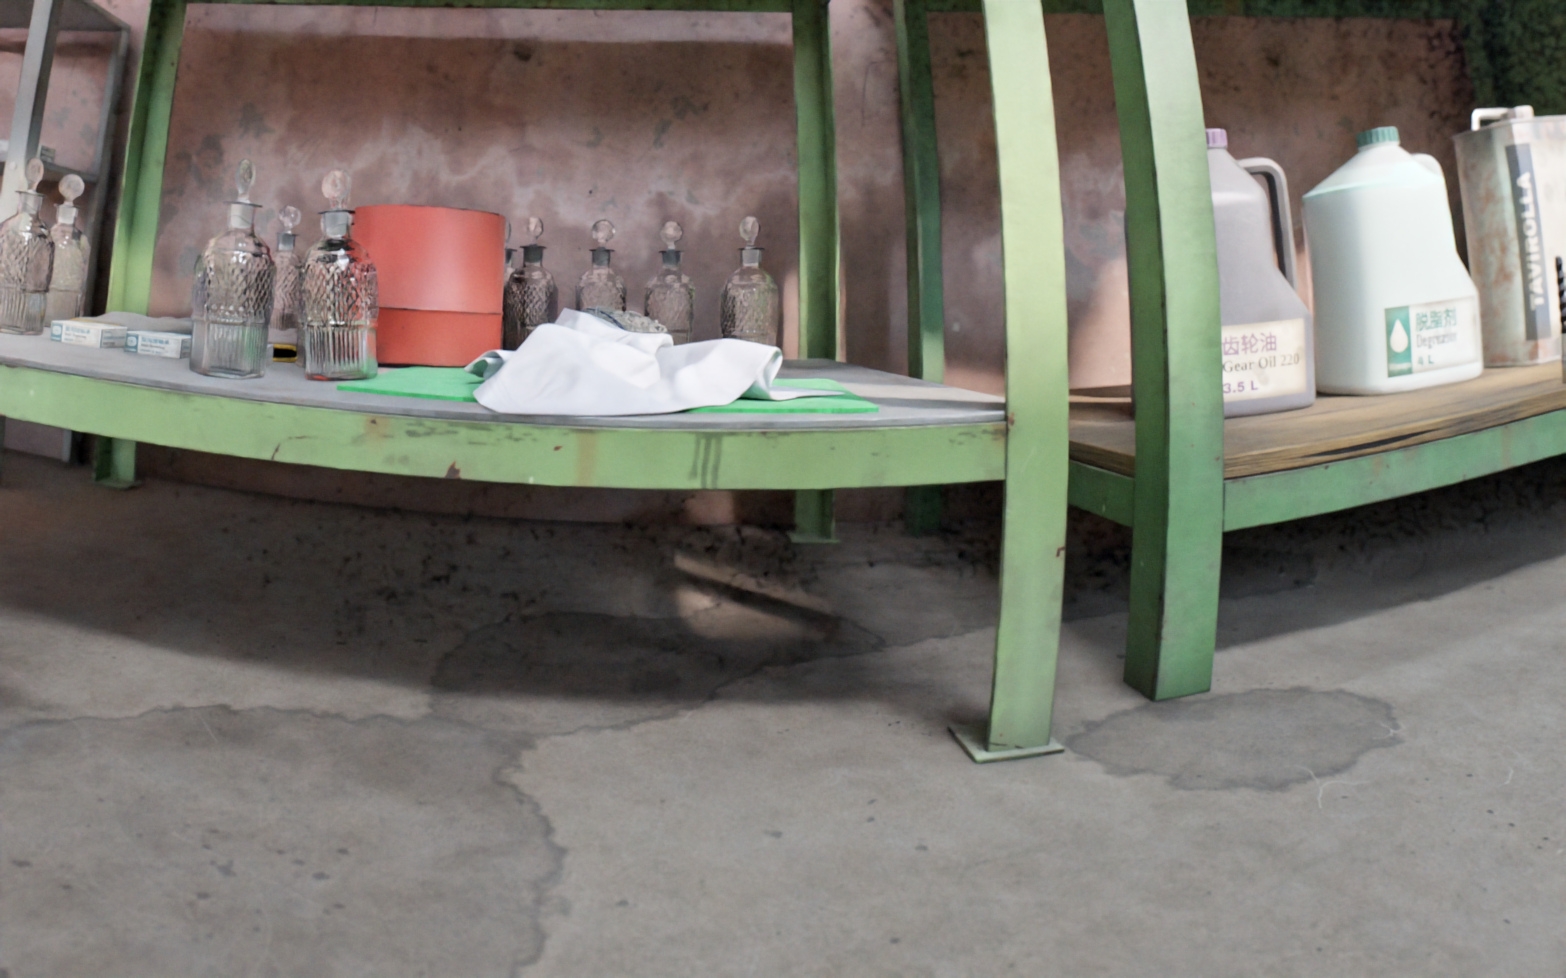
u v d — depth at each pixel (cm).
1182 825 32.3
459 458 55.6
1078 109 129.1
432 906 32.8
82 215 138.8
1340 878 23.4
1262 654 51.2
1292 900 23.3
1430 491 81.4
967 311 121.6
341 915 31.5
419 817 41.5
